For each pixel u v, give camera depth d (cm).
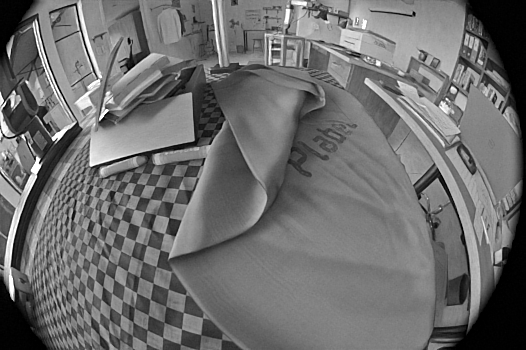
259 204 10.0
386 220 8.9
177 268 7.5
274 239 9.1
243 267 8.0
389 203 9.8
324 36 170.1
